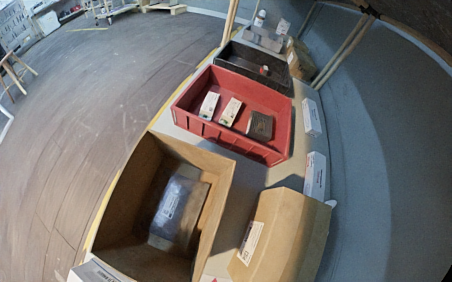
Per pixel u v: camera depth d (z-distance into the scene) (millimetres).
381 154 244
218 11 1517
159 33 1047
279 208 218
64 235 236
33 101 446
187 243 250
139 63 771
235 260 231
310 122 475
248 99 513
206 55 923
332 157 484
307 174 390
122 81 669
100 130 502
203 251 166
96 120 520
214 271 230
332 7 651
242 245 249
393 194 157
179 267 187
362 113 368
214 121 433
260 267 159
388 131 232
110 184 409
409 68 137
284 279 145
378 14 186
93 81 635
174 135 394
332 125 550
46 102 481
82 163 410
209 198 321
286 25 1227
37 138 366
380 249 113
